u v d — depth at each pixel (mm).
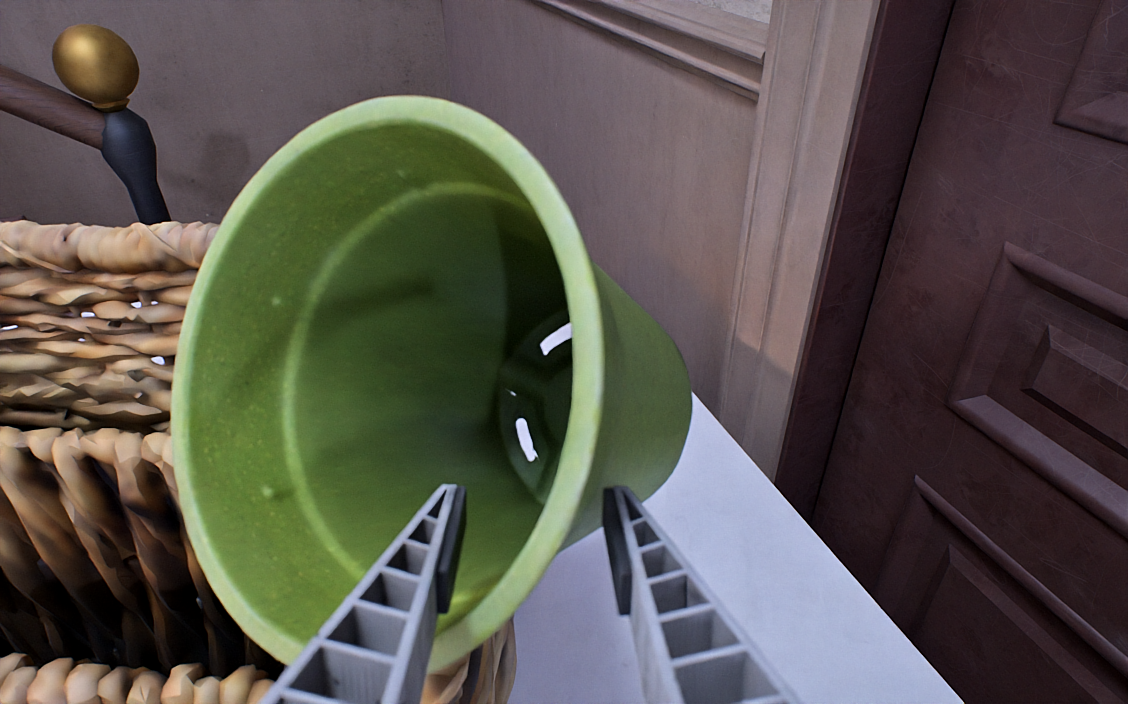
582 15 967
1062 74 472
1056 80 476
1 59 1481
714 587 460
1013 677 631
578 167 1140
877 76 548
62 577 341
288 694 85
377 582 112
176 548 330
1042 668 600
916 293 628
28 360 368
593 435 114
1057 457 542
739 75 681
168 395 371
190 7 1542
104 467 304
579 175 1144
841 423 766
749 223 699
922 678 406
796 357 705
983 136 534
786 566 471
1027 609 607
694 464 551
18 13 1451
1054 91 479
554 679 413
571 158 1159
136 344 350
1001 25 503
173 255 314
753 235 703
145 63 1569
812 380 721
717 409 845
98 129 821
